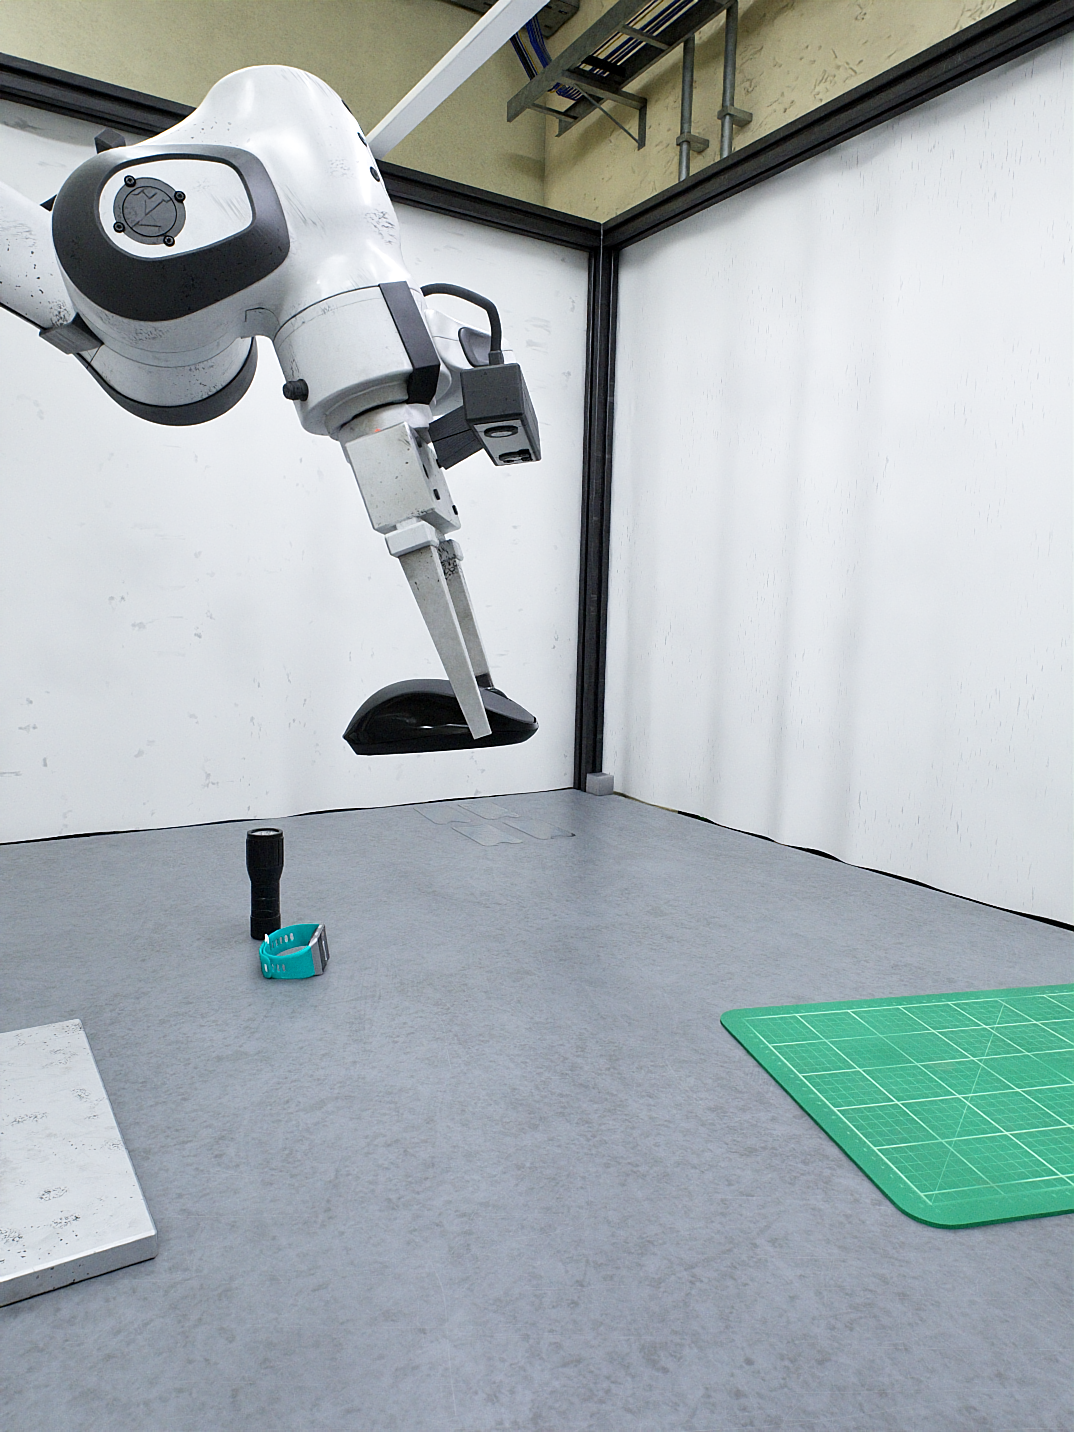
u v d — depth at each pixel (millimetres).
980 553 1170
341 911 1090
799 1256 527
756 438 1475
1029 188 1103
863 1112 675
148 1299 483
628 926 1063
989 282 1149
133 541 1398
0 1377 433
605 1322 475
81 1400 422
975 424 1171
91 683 1397
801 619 1410
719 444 1559
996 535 1152
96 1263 496
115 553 1390
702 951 991
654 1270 513
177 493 1420
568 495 1790
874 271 1289
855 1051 768
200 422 606
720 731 1569
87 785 1410
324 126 499
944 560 1219
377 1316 476
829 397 1361
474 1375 441
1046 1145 638
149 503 1402
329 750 1602
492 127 3442
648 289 1688
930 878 1250
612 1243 534
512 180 3503
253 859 979
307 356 503
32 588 1339
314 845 1378
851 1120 664
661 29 2952
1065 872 1110
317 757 1590
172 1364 443
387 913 1087
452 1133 641
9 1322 466
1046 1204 574
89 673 1394
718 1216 560
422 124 3313
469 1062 740
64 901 1101
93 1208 528
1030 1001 876
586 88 2935
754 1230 548
